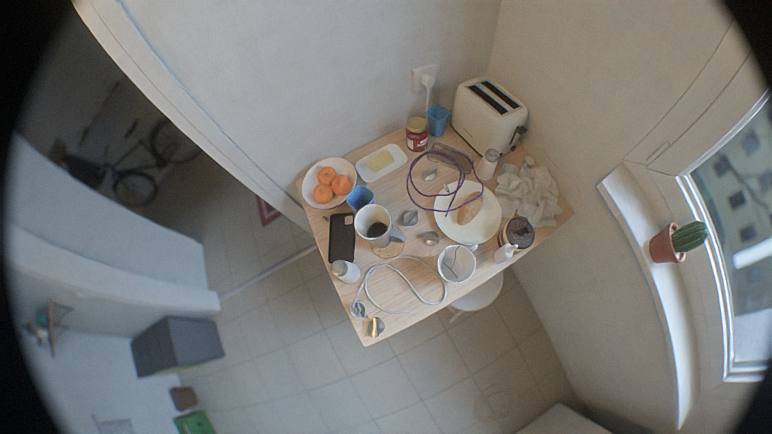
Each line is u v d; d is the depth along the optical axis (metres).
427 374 1.101
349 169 0.666
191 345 0.921
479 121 0.575
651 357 0.346
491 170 0.602
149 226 0.948
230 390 1.086
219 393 1.070
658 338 0.324
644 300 0.391
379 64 0.494
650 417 0.268
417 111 0.725
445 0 0.368
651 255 0.278
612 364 0.566
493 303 1.206
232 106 0.383
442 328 1.188
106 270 0.451
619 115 0.314
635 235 0.304
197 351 0.944
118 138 1.063
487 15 0.437
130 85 0.819
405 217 0.626
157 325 0.813
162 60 0.183
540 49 0.414
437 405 1.025
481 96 0.579
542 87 0.497
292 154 0.623
